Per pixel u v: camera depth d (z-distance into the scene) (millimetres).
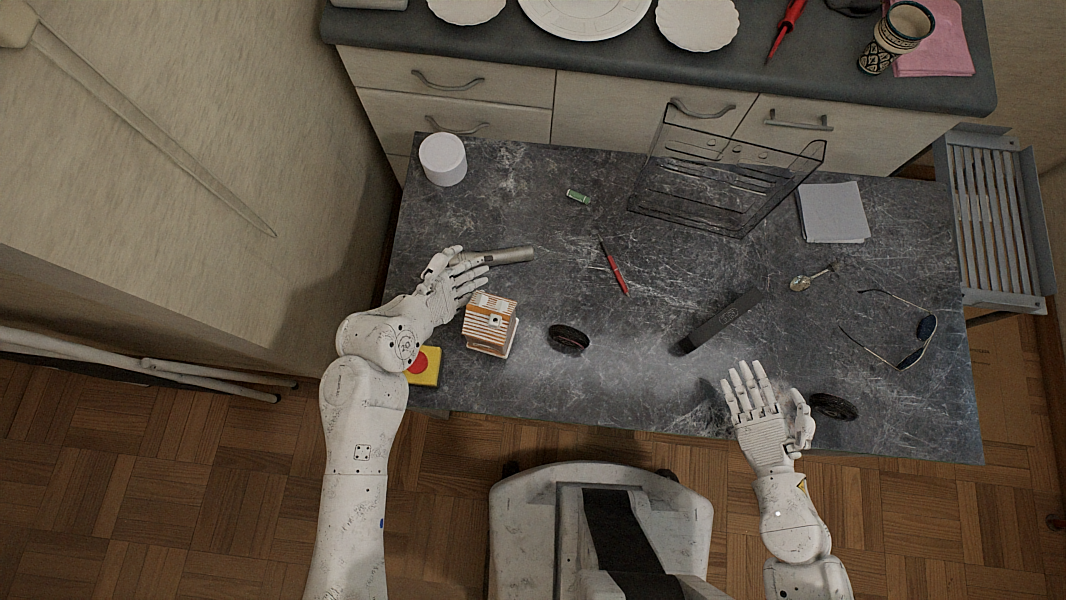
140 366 975
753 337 995
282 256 1093
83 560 1536
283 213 1076
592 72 1011
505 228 1051
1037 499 1629
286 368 1453
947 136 1288
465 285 905
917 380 977
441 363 953
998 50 1372
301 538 1563
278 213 1056
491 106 1199
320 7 1125
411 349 725
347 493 637
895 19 929
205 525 1569
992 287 1184
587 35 976
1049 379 1715
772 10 1025
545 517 1238
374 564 628
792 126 1083
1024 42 1339
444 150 1029
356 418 656
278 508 1585
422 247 1036
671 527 1237
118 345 1412
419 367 890
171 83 728
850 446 941
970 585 1557
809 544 691
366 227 1574
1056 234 1764
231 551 1550
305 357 1263
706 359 982
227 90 850
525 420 1671
